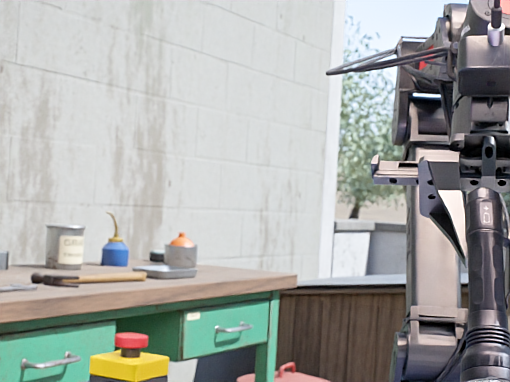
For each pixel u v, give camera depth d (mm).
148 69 3294
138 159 3267
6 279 2277
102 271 2666
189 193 3566
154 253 3144
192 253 3004
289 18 4230
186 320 2522
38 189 2825
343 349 3528
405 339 945
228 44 3769
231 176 3839
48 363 1976
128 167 3218
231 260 3873
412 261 973
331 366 3549
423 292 956
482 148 679
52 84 2859
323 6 4544
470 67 642
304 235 4475
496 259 612
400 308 3425
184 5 3476
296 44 4304
